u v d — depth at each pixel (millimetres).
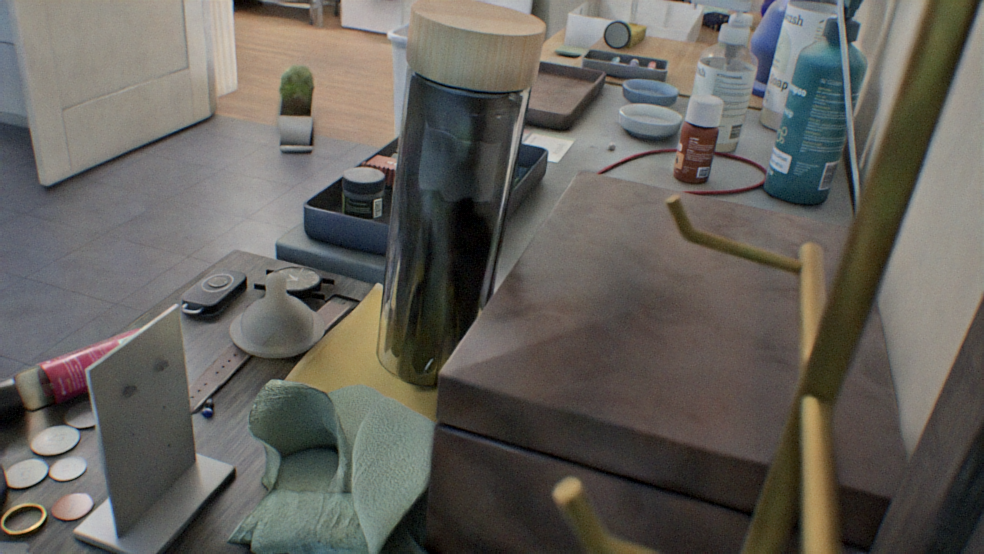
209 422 470
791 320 368
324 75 4180
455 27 398
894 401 320
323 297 594
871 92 1005
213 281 586
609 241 422
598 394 305
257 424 433
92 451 441
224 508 414
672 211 211
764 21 1184
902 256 659
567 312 356
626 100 1130
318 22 5093
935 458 231
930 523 223
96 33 2770
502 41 401
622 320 354
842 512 277
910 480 249
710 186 869
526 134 963
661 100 1080
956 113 598
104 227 2518
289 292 588
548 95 1101
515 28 414
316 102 3780
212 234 2538
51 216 2552
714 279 396
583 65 1236
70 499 408
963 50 124
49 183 2721
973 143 539
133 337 361
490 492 325
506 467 317
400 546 349
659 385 314
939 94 126
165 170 2943
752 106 1163
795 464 163
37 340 1974
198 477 424
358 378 517
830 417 150
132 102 3000
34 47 2534
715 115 835
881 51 1001
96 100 2831
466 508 333
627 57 1282
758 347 345
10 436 445
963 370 226
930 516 224
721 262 413
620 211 458
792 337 355
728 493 289
